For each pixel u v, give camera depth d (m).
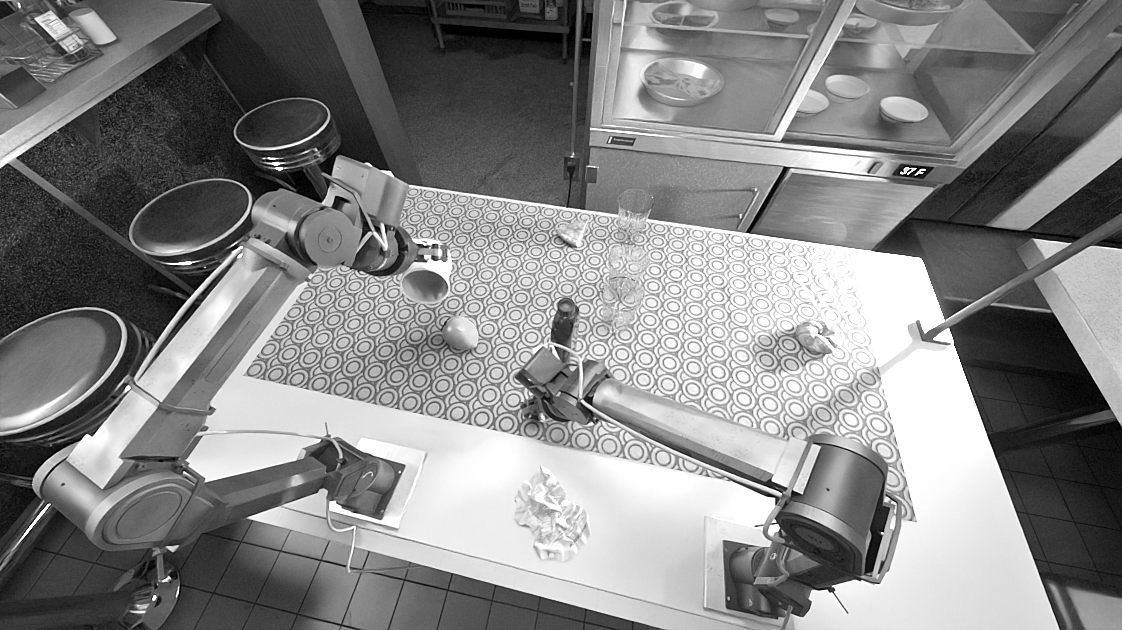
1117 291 0.872
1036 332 1.269
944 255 1.327
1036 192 1.253
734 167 1.031
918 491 0.689
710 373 0.811
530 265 0.970
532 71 2.941
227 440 0.743
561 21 2.821
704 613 0.598
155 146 1.422
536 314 0.892
